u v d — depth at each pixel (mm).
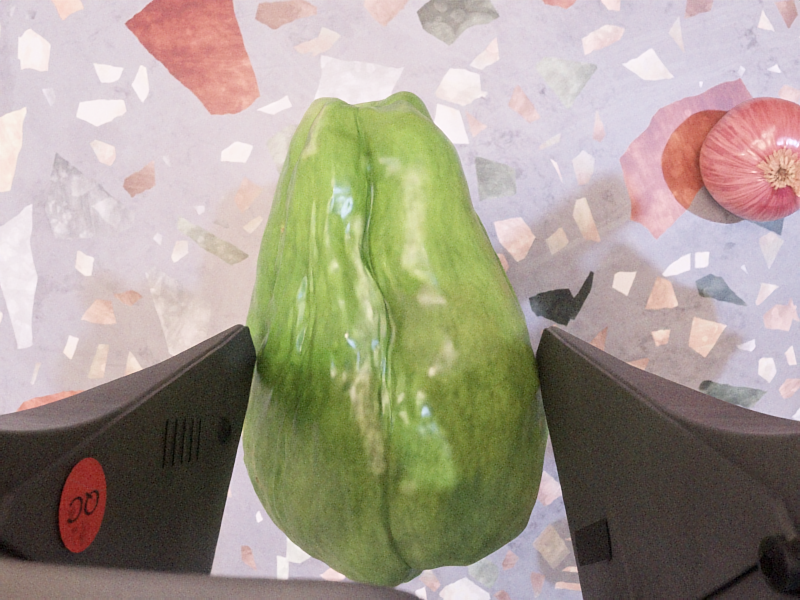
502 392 134
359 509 135
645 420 88
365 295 135
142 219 352
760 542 58
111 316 361
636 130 339
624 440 95
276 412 141
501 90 337
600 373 105
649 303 353
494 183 345
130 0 334
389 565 142
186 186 349
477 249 143
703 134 338
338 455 133
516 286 353
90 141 346
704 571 70
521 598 382
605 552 103
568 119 339
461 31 333
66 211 353
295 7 333
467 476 133
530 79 336
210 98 342
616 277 351
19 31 338
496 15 332
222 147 345
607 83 335
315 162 139
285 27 335
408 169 138
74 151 347
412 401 130
